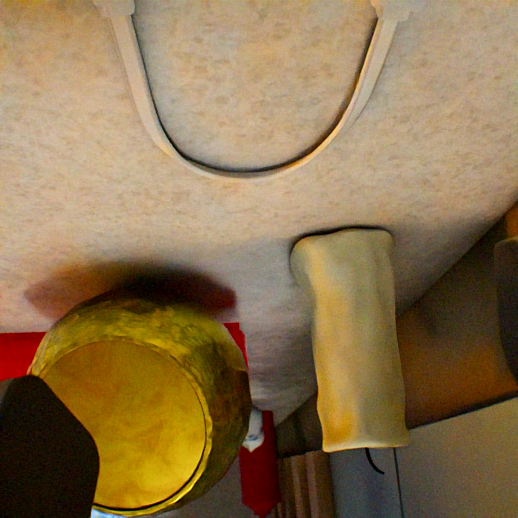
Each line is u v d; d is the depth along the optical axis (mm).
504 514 243
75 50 142
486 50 156
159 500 244
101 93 161
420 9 139
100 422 244
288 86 168
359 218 264
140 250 275
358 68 162
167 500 242
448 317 363
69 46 140
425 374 407
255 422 841
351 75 165
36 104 161
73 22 132
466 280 334
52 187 209
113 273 300
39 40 136
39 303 337
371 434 231
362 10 139
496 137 204
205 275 316
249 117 181
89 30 136
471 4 138
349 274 259
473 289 325
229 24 141
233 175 210
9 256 265
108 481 243
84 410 244
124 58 143
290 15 139
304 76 164
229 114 179
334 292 259
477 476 276
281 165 212
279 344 499
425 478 352
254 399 852
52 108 164
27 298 327
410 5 128
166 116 176
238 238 272
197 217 247
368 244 267
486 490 264
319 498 651
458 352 348
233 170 212
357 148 205
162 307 275
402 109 184
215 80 162
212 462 250
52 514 61
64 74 150
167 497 244
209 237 268
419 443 365
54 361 242
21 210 223
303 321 431
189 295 347
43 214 228
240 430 275
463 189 244
